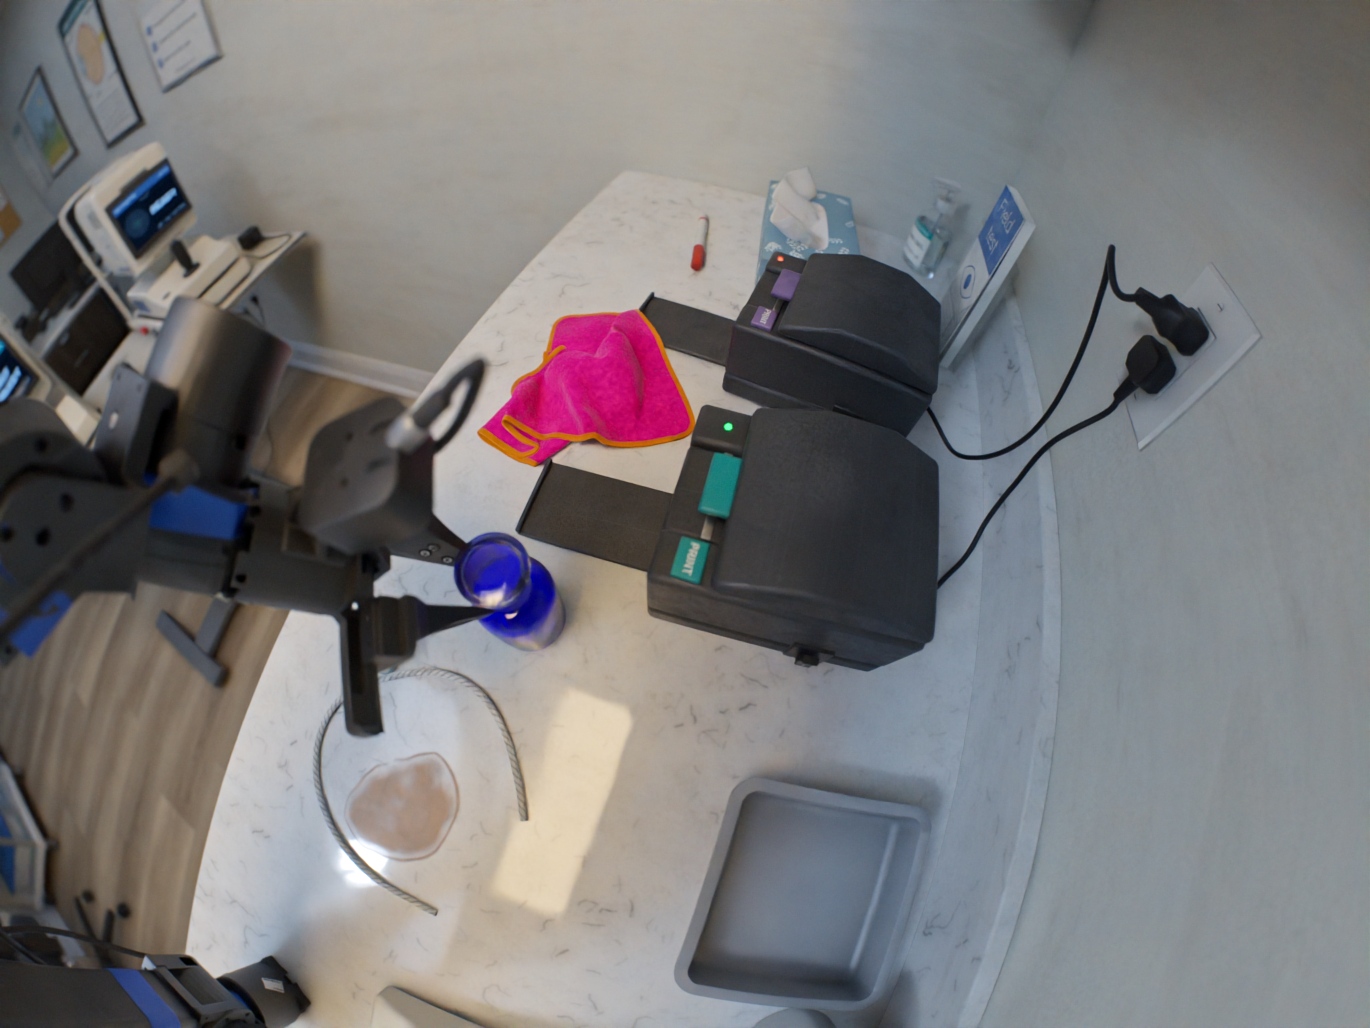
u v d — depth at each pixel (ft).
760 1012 0.752
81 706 2.845
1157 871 0.388
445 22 1.533
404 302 3.807
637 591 1.223
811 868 0.924
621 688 1.112
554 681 1.108
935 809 0.993
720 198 2.151
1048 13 0.843
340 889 0.801
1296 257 0.288
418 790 0.953
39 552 0.184
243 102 1.884
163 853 2.432
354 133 2.238
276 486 0.547
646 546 1.248
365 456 0.472
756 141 1.947
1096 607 0.824
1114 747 0.625
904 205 1.974
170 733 3.083
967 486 1.434
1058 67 1.029
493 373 1.525
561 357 1.414
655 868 0.923
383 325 4.200
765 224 1.699
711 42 1.532
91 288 3.074
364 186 2.670
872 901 0.878
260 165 2.488
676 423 1.455
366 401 5.097
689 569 0.921
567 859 0.919
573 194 2.510
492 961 0.778
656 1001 0.762
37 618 0.189
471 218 2.825
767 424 1.039
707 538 0.981
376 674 0.635
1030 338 1.388
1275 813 0.228
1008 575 1.143
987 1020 0.504
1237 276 0.455
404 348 4.464
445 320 3.899
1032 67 1.095
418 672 1.069
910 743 1.073
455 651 1.119
